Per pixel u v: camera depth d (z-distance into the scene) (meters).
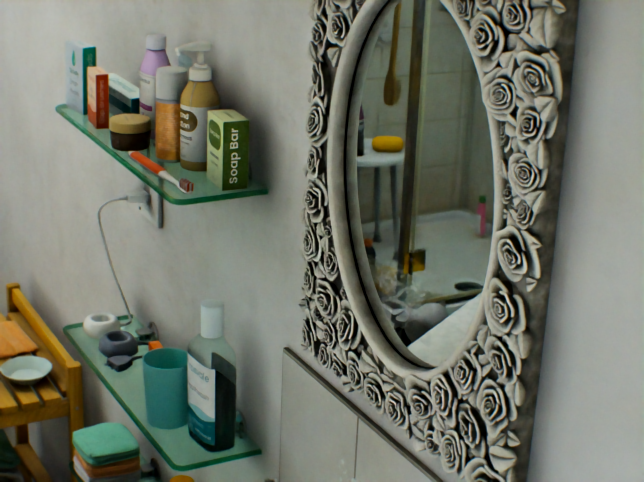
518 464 1.222
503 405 1.195
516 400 1.181
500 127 1.156
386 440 1.458
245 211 1.735
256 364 1.773
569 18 1.072
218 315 1.713
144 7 1.971
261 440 1.794
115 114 1.941
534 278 1.145
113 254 2.264
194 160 1.692
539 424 1.205
